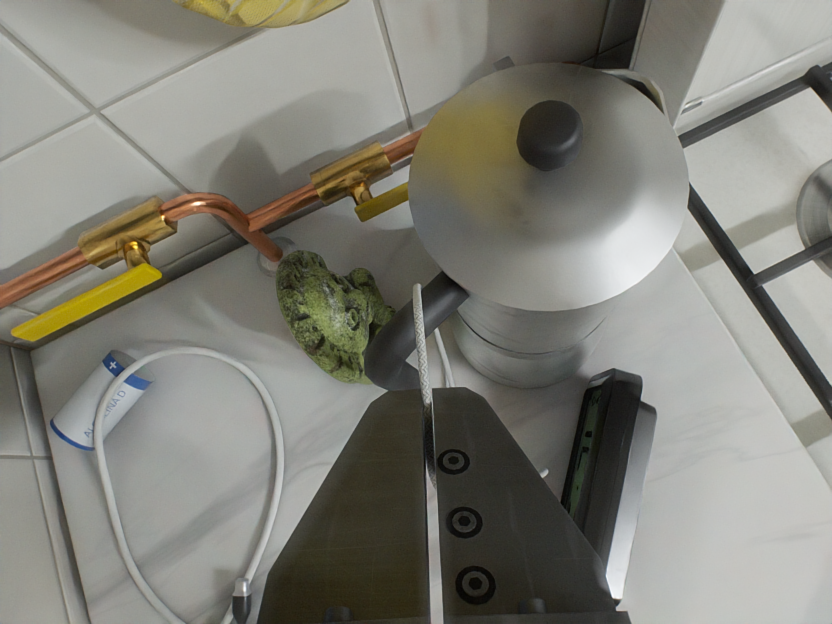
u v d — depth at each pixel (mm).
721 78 374
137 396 372
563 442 341
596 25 379
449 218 184
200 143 320
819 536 307
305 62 301
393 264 389
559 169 178
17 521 350
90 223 339
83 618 363
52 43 232
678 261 361
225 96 298
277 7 209
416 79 351
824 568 302
